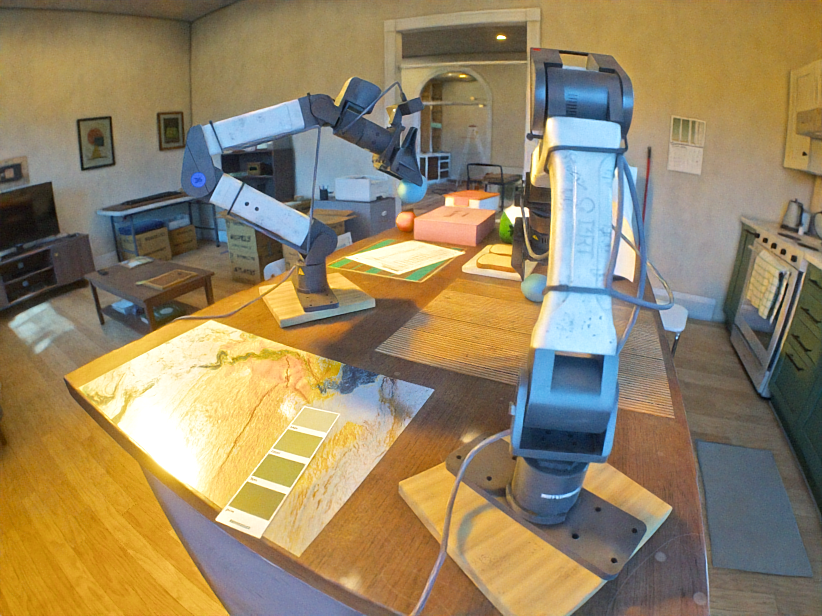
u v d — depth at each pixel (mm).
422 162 10419
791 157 2014
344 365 598
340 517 340
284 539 310
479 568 271
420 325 728
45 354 2185
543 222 624
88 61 3170
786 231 2036
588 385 280
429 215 1368
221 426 451
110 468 1373
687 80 2323
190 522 401
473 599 260
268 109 646
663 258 2867
